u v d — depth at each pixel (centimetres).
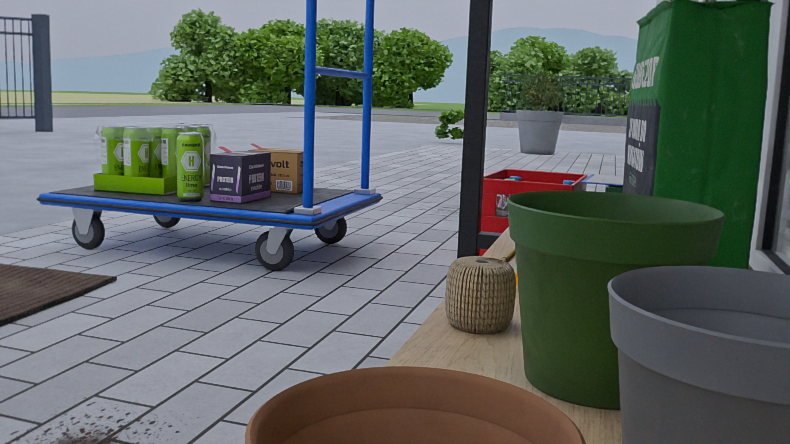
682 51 72.0
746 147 72.3
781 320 44.5
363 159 202.4
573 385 58.2
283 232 170.0
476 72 139.1
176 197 182.9
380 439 33.8
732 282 45.9
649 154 76.4
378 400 34.0
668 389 35.4
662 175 74.5
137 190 186.9
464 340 73.7
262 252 172.9
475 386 33.5
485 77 138.8
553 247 55.8
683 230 53.0
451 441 33.7
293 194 195.9
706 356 33.0
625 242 53.0
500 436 32.4
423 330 76.4
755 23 70.4
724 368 32.6
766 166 186.1
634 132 87.1
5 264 165.7
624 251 53.2
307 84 161.1
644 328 35.7
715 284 46.1
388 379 34.1
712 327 45.9
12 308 132.9
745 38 70.8
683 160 73.5
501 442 32.2
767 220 187.7
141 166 187.8
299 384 31.9
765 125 189.2
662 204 67.0
